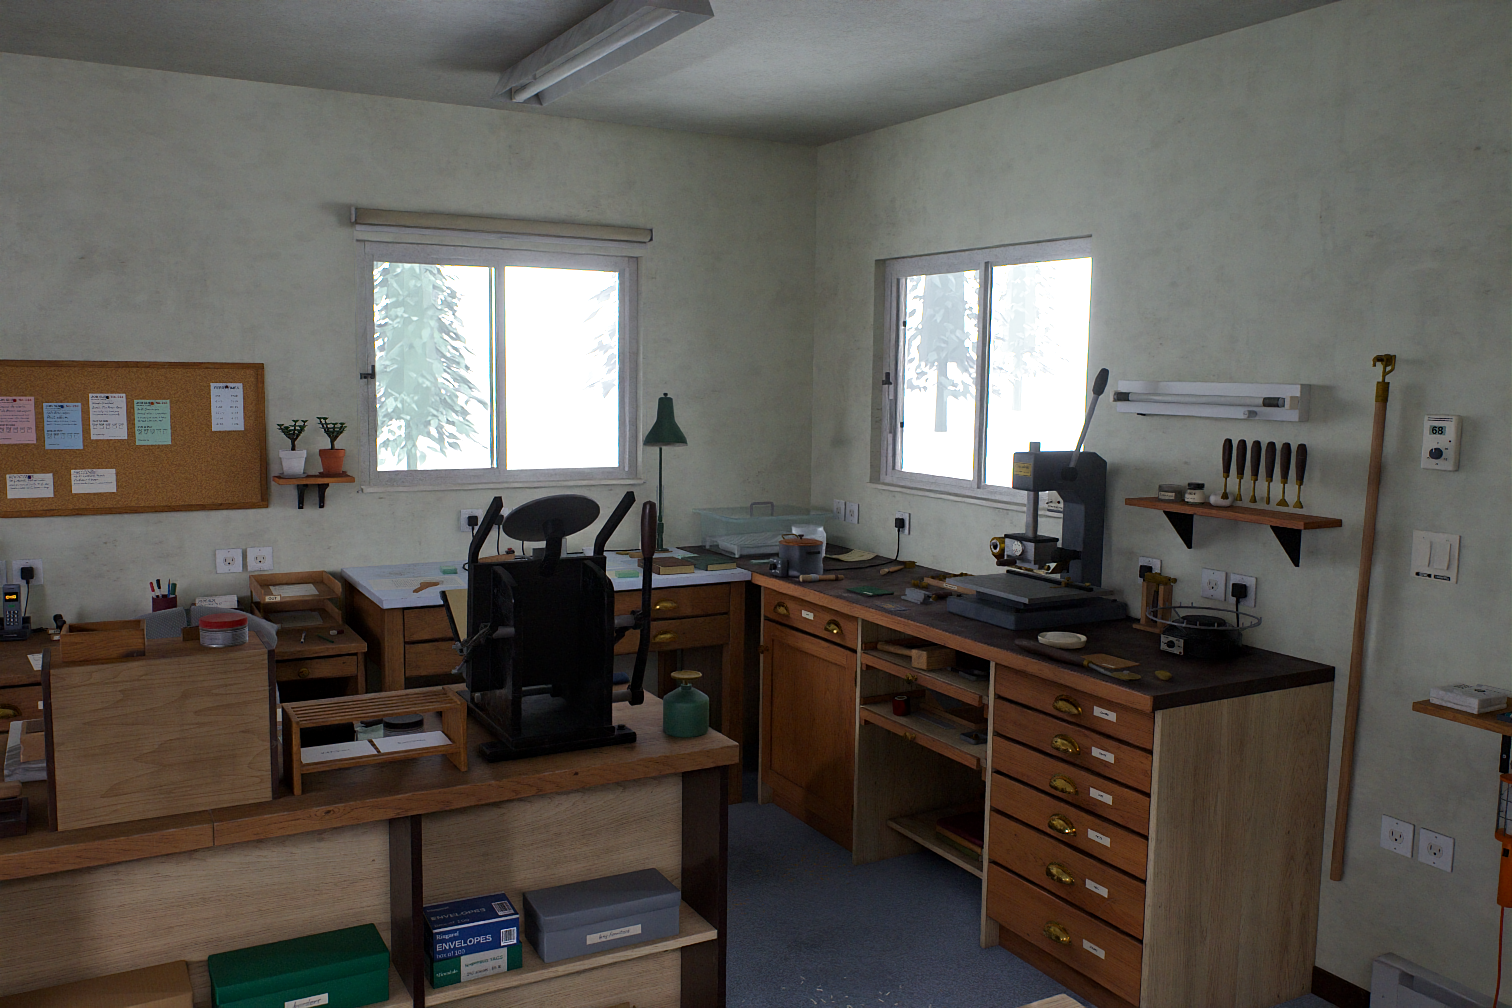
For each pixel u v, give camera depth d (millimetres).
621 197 4861
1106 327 3850
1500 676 2828
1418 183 2949
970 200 4397
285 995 2136
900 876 4009
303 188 4296
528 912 2442
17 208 3897
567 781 2296
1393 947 3089
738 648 4582
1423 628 2985
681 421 5089
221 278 4201
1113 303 3820
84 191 3980
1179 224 3582
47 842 1913
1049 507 3937
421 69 3982
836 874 4017
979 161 4345
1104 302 3853
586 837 2545
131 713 1991
